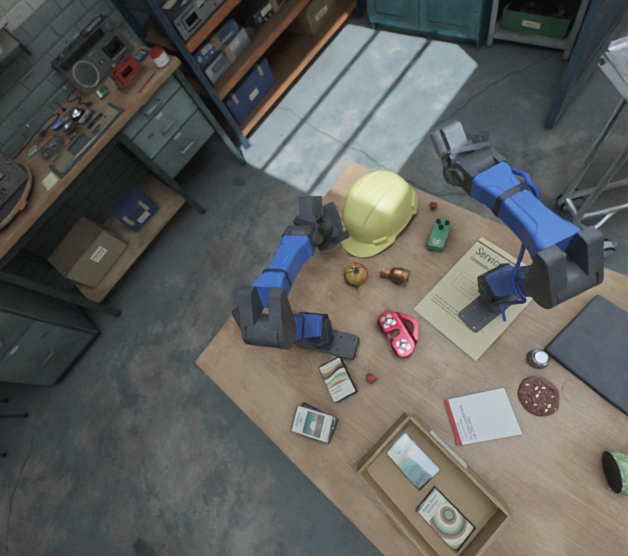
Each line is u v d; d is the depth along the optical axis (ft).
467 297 3.065
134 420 6.562
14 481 6.832
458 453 2.649
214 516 5.462
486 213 6.084
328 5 8.684
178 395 6.491
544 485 2.424
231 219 7.821
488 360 2.838
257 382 3.360
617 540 2.198
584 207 4.472
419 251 3.390
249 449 5.711
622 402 2.422
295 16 7.752
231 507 5.440
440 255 3.310
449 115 7.149
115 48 6.331
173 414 6.369
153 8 5.612
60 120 6.094
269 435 3.128
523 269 2.127
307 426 2.959
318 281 3.592
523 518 2.388
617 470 2.169
